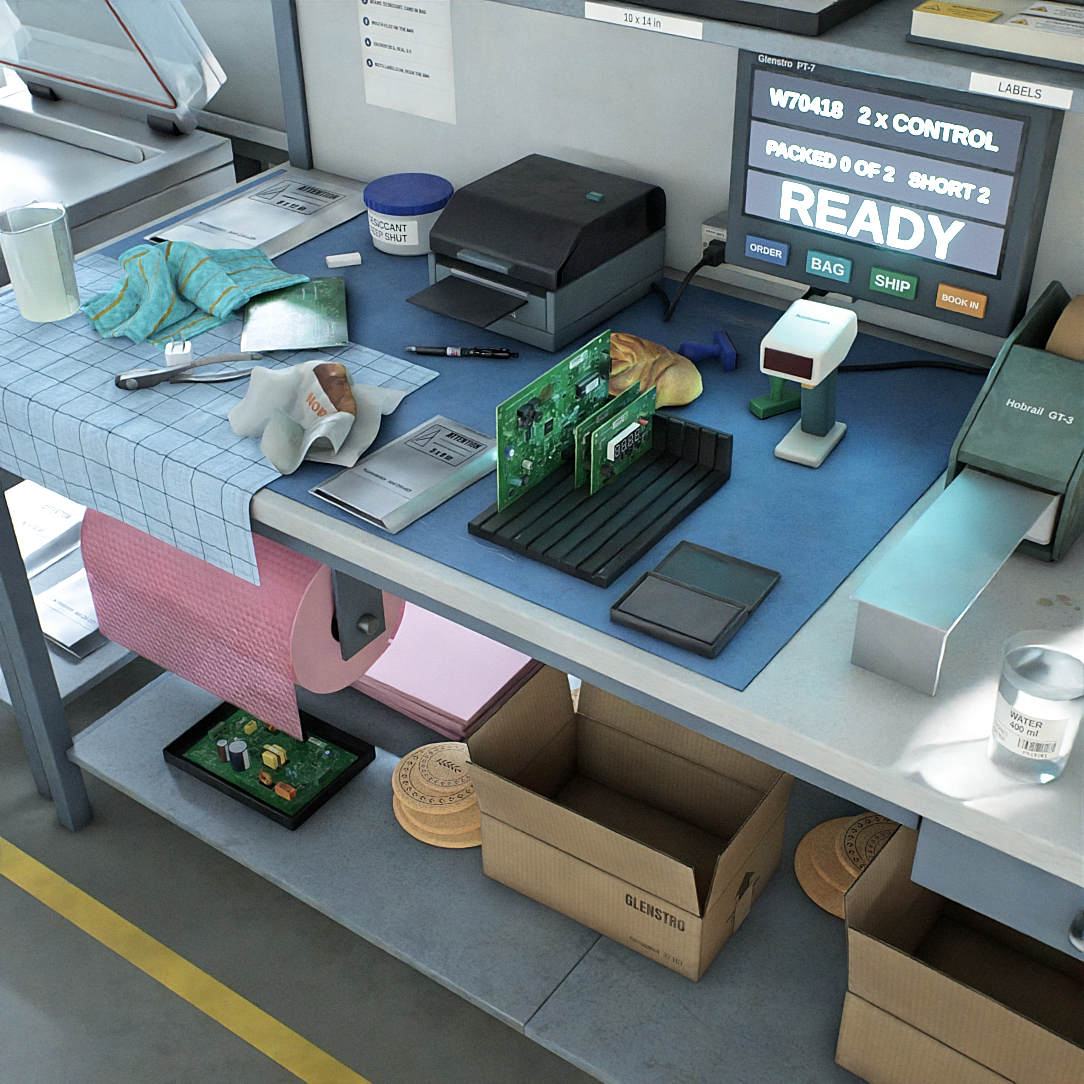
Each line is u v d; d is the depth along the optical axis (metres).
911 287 1.568
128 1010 2.121
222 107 2.534
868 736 1.260
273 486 1.588
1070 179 1.636
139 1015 2.114
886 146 1.510
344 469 1.609
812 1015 1.895
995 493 1.412
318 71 2.227
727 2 1.447
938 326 1.821
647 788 2.178
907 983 1.651
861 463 1.607
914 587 1.294
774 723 1.276
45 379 1.786
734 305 1.921
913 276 1.563
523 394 1.476
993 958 1.958
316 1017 2.107
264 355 1.826
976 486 1.422
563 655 1.398
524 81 2.010
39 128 2.491
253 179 2.305
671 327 1.873
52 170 2.368
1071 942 1.184
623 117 1.944
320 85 2.239
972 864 1.252
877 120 1.502
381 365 1.800
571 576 1.448
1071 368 1.443
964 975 1.936
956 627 1.377
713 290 1.962
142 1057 2.057
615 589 1.430
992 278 1.513
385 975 2.164
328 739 2.324
